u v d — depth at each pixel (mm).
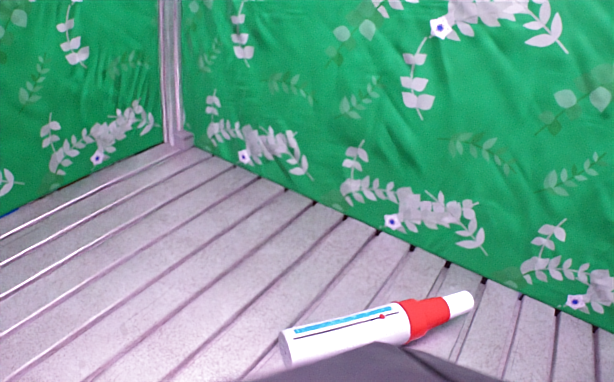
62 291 407
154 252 486
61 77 512
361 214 581
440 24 408
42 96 497
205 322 404
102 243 486
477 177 457
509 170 430
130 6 562
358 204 577
